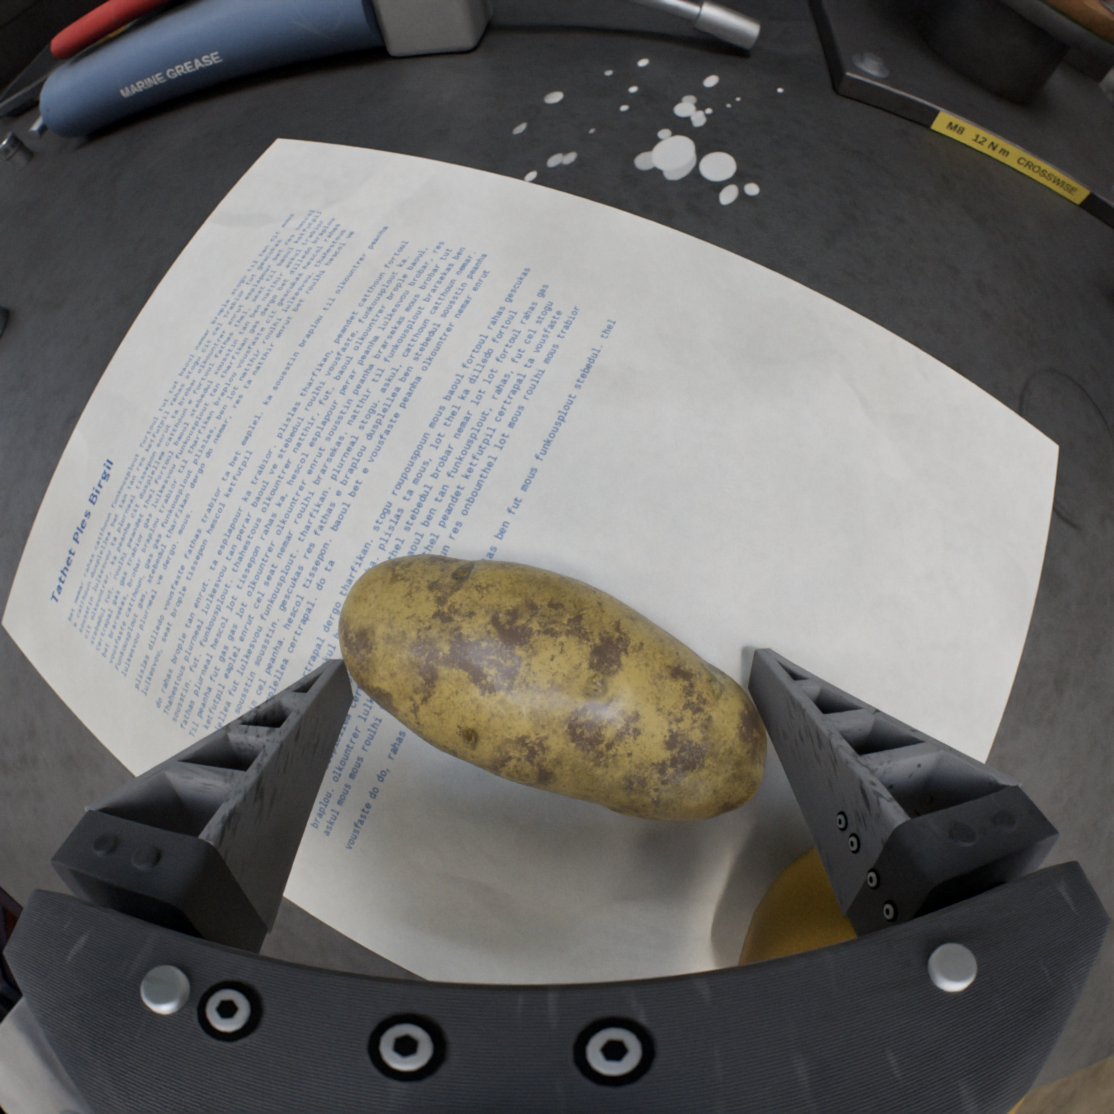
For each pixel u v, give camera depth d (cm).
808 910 8.8
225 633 13.8
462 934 12.0
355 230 16.0
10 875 12.4
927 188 15.8
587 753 9.6
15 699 13.8
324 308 15.5
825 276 15.0
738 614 13.3
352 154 16.8
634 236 15.4
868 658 12.9
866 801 6.9
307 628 13.7
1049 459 13.5
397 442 14.5
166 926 5.0
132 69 15.2
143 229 17.3
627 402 14.4
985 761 12.1
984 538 13.2
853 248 15.2
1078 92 18.1
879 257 15.2
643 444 14.1
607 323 14.8
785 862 12.0
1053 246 15.2
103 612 14.1
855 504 13.6
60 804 13.0
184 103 19.3
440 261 15.5
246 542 14.2
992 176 16.0
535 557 13.7
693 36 17.8
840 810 7.6
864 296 14.9
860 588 13.2
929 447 13.8
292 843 8.2
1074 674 12.3
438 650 10.1
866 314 14.8
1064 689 12.3
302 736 9.3
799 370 14.3
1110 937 10.0
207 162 17.8
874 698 12.7
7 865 12.5
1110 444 13.6
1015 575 12.9
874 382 14.2
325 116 17.7
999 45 12.9
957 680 12.6
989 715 12.3
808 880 9.5
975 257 15.1
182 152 18.2
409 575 11.2
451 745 10.4
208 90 19.3
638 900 12.0
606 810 12.5
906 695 12.6
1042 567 13.0
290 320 15.5
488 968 11.8
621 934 11.9
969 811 5.9
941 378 14.2
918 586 13.1
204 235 16.6
